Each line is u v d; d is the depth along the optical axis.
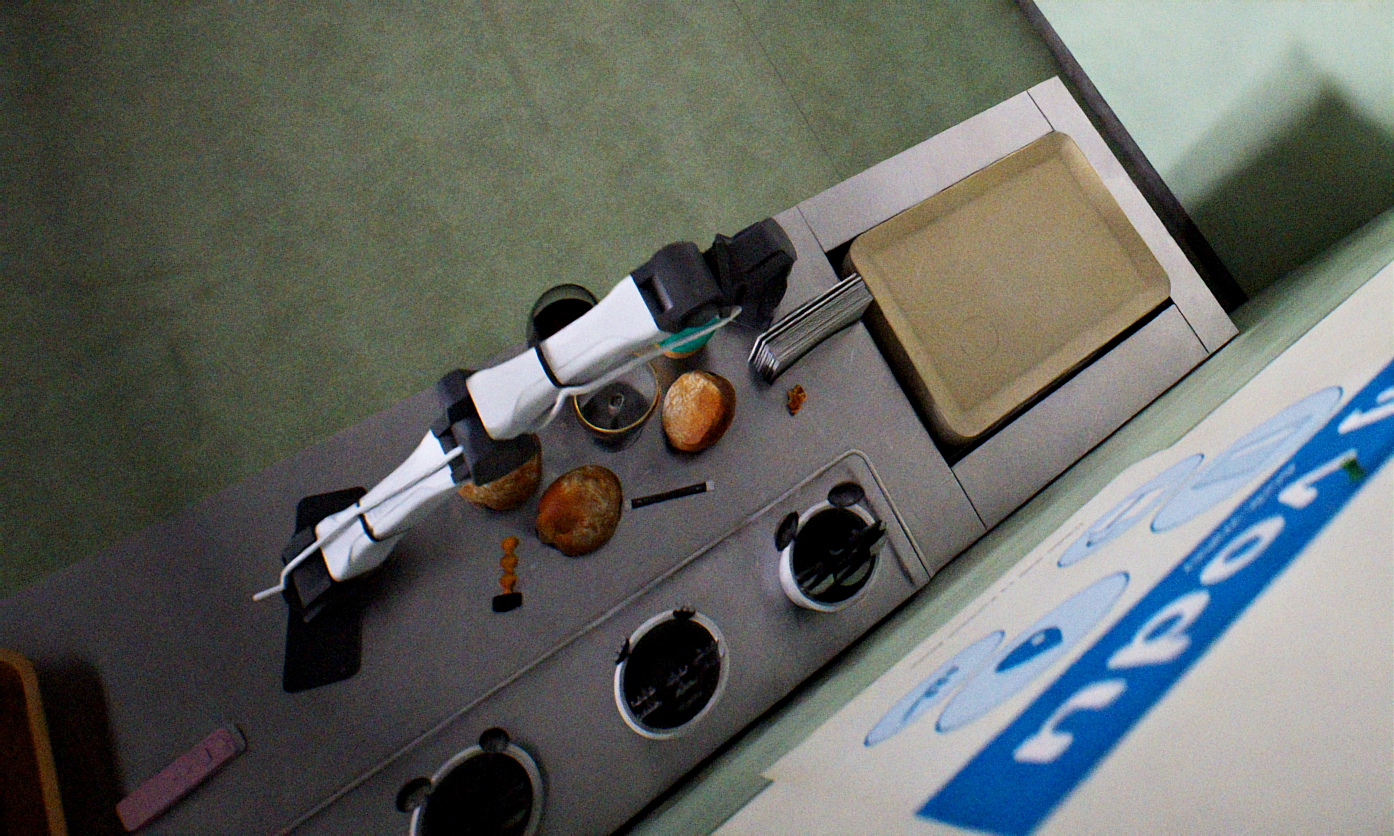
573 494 1.245
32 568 1.703
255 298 2.015
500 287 2.172
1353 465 0.458
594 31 2.562
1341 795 0.233
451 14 2.462
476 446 0.954
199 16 2.267
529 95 2.418
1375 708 0.259
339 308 2.053
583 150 2.390
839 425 1.448
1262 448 0.670
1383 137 2.159
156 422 1.860
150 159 2.085
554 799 1.065
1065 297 1.632
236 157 2.139
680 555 1.300
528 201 2.287
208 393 1.909
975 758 0.454
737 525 1.208
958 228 1.635
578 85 2.471
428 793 0.973
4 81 2.074
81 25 2.178
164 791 1.022
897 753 0.562
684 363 1.425
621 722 1.117
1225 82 2.479
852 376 1.491
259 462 1.878
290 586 1.103
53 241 1.956
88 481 1.786
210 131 2.150
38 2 2.174
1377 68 2.110
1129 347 1.661
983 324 1.562
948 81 2.832
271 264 2.055
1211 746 0.304
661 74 2.559
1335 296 1.261
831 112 2.659
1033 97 1.867
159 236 2.018
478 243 2.205
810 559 1.216
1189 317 1.728
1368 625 0.308
